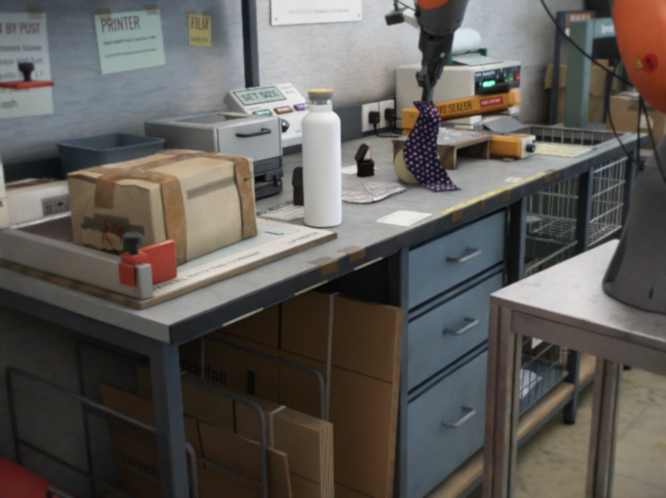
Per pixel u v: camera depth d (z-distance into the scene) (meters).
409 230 1.614
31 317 1.875
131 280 1.215
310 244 1.506
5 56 1.725
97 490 2.107
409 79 2.743
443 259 1.878
